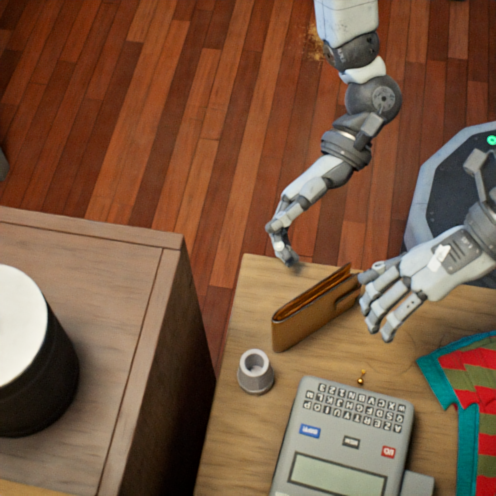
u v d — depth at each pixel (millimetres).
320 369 946
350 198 1937
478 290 997
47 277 788
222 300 1794
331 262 1839
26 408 649
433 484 837
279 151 2025
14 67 2221
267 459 887
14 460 684
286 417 914
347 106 1008
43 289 780
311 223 1901
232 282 1819
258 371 935
